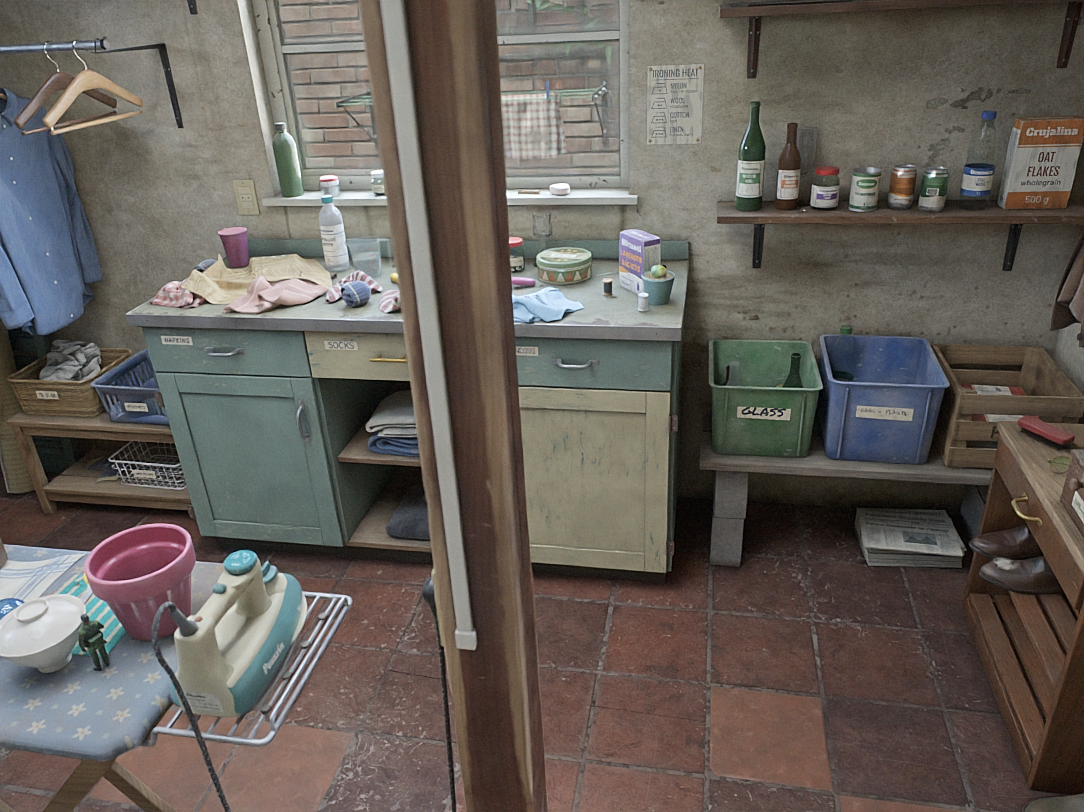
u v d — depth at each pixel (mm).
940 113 2336
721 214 2412
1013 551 2194
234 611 1169
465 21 708
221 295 2539
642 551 2512
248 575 1123
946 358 2605
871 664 2286
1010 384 2605
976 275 2512
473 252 799
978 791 1921
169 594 1189
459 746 1121
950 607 2469
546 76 4025
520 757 1107
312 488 2649
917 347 2603
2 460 3252
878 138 2395
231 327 2397
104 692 1131
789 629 2422
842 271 2584
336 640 2479
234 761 2105
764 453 2508
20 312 2659
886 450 2426
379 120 759
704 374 2827
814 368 2497
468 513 941
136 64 2722
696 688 2240
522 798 1143
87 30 2702
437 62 726
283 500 2694
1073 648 1726
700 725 2130
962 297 2549
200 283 2510
